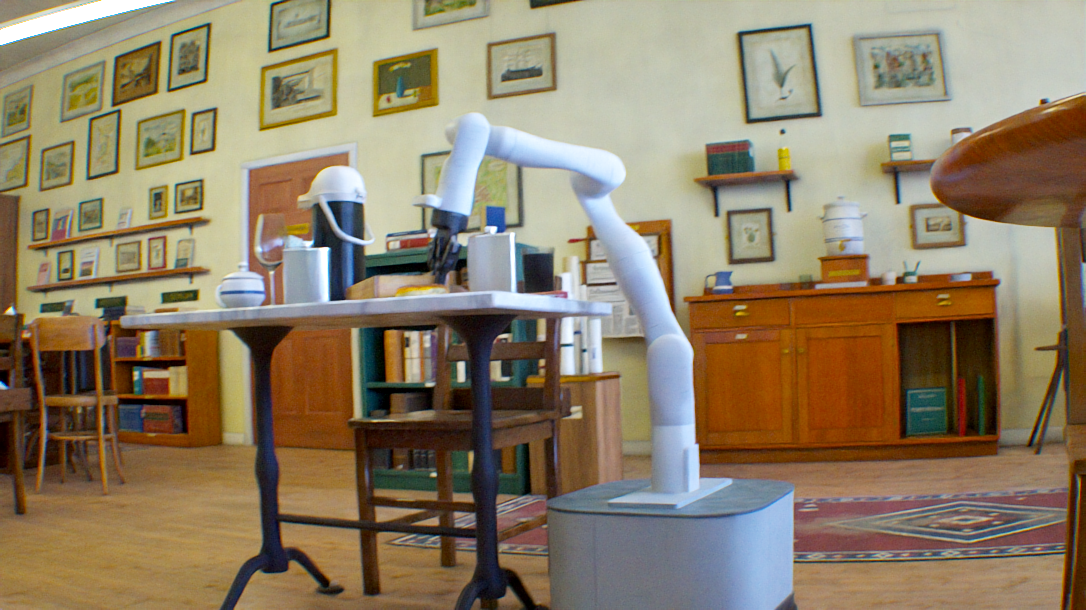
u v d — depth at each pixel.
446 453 2.657
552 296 1.992
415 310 1.673
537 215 5.748
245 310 1.829
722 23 5.321
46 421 4.005
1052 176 0.570
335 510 3.684
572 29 5.700
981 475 3.664
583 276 5.417
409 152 6.129
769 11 5.208
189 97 6.986
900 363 4.830
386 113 6.198
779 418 4.658
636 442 5.431
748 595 1.711
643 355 5.450
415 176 6.103
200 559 2.685
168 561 2.633
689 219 5.370
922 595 1.988
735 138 5.275
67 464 5.140
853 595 2.066
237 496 4.046
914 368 4.798
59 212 7.583
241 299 1.954
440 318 1.932
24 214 7.853
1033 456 4.044
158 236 7.050
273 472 2.147
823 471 4.251
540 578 2.472
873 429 4.455
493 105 5.897
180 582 2.373
